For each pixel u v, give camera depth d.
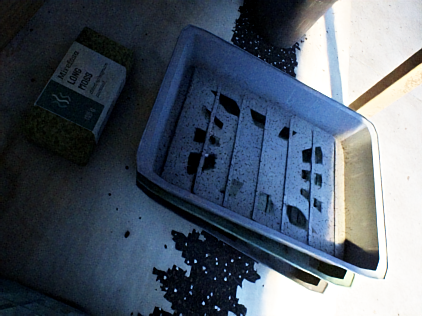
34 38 0.483
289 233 0.373
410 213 0.886
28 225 0.377
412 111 1.098
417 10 1.449
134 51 0.540
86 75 0.439
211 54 0.411
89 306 0.364
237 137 0.402
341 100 0.680
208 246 0.442
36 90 0.450
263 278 0.452
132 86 0.509
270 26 0.636
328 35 0.766
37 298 0.327
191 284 0.413
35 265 0.362
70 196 0.407
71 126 0.401
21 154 0.407
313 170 0.424
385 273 0.336
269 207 0.438
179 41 0.371
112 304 0.373
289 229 0.375
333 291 0.482
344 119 0.437
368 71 1.105
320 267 0.424
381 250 0.348
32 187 0.395
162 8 0.606
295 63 0.677
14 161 0.401
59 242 0.381
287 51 0.681
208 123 0.398
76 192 0.411
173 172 0.353
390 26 1.296
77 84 0.428
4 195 0.381
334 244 0.387
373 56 1.156
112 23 0.548
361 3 1.291
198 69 0.430
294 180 0.408
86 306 0.363
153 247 0.417
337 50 0.753
